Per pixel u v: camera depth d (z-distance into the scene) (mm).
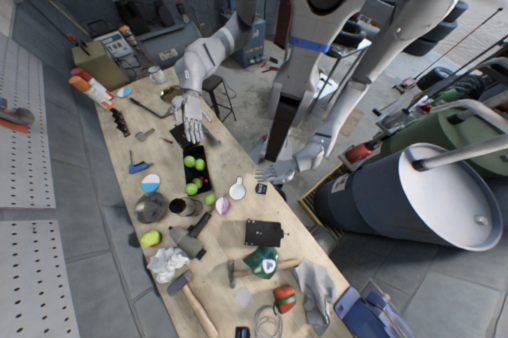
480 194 524
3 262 189
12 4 556
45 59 557
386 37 270
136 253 438
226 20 1862
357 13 2511
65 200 335
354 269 831
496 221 471
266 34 2744
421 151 596
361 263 833
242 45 494
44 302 202
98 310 267
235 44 451
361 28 1181
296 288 439
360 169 835
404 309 494
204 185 561
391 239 823
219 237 492
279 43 2568
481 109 344
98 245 346
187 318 398
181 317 398
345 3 233
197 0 1735
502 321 325
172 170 581
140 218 475
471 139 643
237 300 420
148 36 1523
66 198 339
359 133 1840
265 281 445
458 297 419
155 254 460
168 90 766
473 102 350
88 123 590
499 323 326
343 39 1140
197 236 489
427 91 1589
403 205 510
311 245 491
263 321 402
